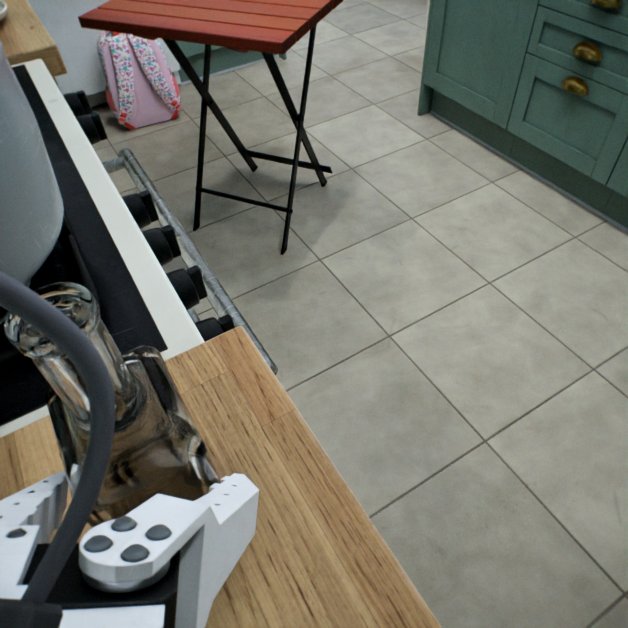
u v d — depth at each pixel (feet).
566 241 5.644
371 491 3.868
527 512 3.702
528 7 5.386
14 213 0.975
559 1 5.067
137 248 1.355
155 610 0.361
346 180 6.644
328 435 4.200
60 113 1.902
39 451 0.931
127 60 7.069
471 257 5.542
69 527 0.260
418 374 4.558
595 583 3.371
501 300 5.101
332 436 4.192
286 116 7.881
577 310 4.961
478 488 3.839
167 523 0.427
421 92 7.412
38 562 0.397
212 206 6.412
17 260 1.014
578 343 4.695
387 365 4.641
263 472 0.882
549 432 4.116
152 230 1.598
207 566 0.476
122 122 7.624
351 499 0.842
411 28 10.011
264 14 4.110
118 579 0.364
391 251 5.675
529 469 3.918
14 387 1.066
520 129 6.134
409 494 3.836
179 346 1.122
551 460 3.957
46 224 1.089
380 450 4.087
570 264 5.391
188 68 5.060
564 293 5.120
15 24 2.490
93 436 0.250
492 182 6.458
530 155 6.425
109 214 1.463
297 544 0.799
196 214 6.024
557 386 4.400
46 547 0.418
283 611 0.738
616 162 5.262
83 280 1.201
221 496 0.570
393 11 10.690
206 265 1.952
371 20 10.407
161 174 6.964
